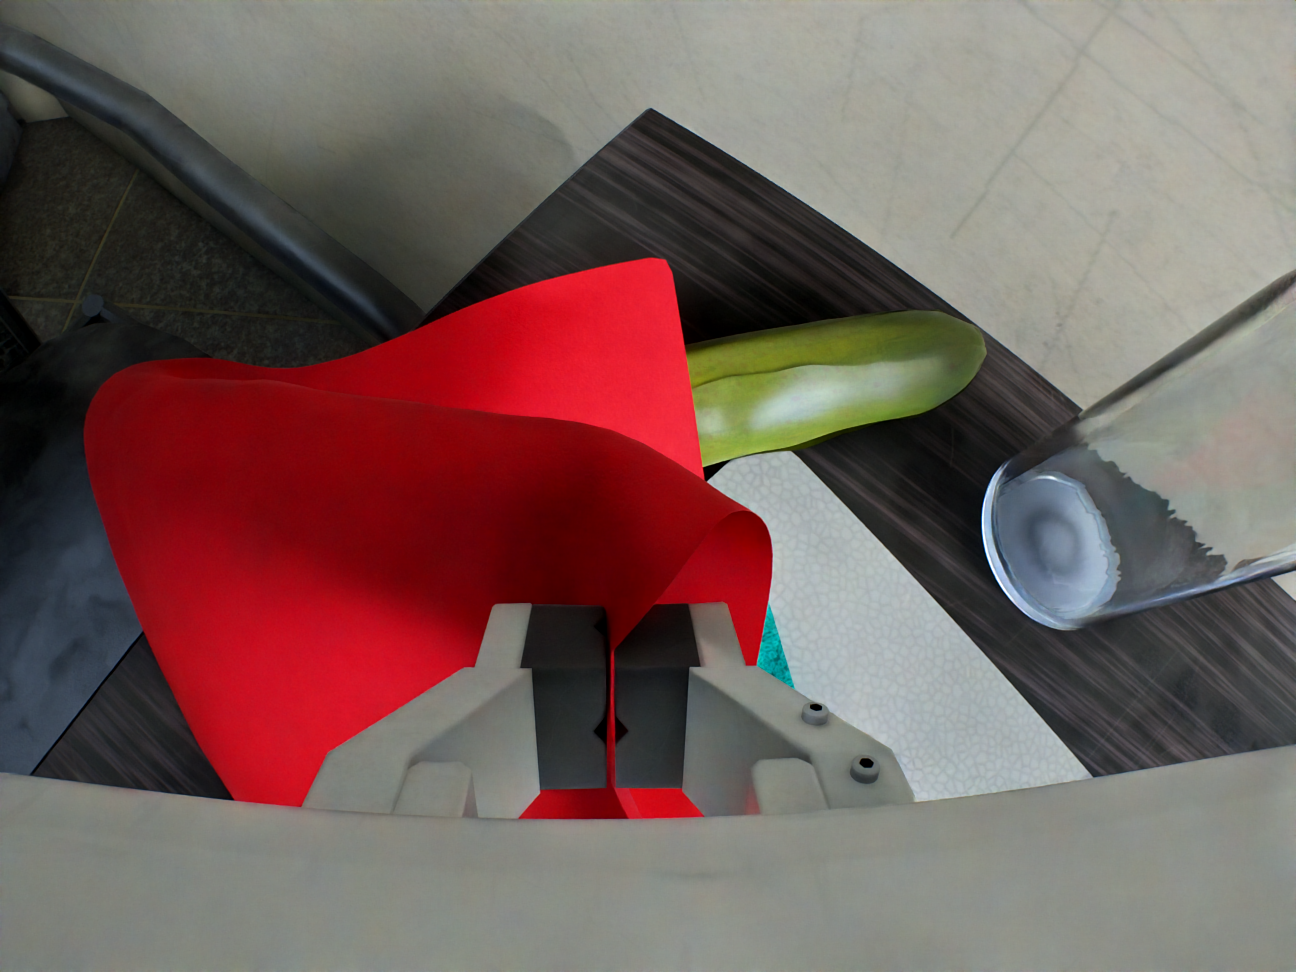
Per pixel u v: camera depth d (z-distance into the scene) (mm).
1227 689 223
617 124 369
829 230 261
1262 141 180
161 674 183
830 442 232
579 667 79
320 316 1010
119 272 994
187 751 178
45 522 451
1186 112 189
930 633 213
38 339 532
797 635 208
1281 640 232
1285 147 176
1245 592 237
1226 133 185
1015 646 218
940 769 200
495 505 104
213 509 123
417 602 113
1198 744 214
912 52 239
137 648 184
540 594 107
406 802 56
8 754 398
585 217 249
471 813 59
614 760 92
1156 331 260
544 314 194
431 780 59
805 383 197
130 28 627
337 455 113
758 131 317
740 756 72
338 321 1012
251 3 466
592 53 336
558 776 84
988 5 206
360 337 998
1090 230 248
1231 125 183
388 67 442
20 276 971
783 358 199
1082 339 290
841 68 264
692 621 88
